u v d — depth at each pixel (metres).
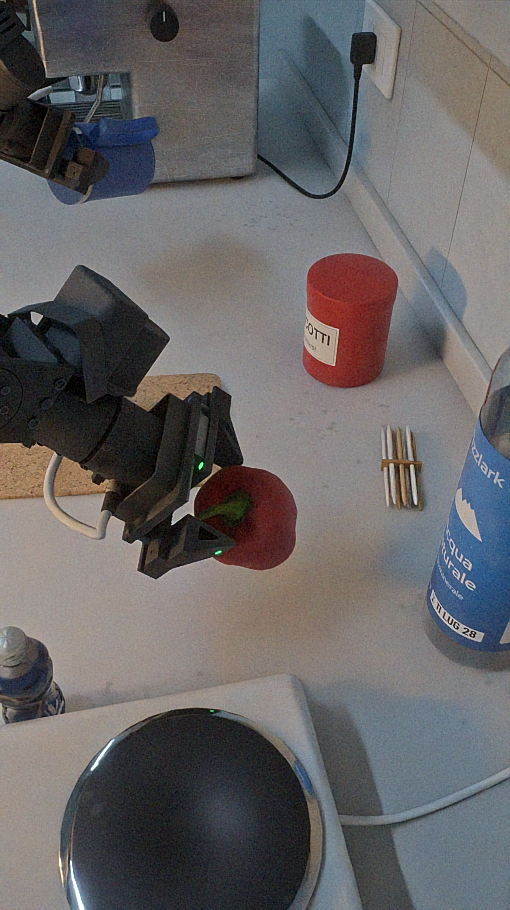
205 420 0.594
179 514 0.758
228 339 0.947
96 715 0.552
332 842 0.496
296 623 0.676
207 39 1.058
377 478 0.794
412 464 0.789
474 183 0.820
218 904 0.461
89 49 1.037
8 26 0.745
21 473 0.785
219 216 1.146
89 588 0.698
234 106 1.128
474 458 0.524
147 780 0.510
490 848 0.553
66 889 0.471
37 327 0.520
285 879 0.471
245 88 1.114
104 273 1.040
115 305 0.489
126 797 0.503
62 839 0.490
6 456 0.801
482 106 0.781
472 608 0.593
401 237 1.017
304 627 0.674
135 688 0.633
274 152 1.289
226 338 0.948
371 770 0.590
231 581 0.705
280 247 1.090
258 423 0.847
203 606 0.687
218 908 0.460
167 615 0.680
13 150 0.818
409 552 0.730
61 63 1.042
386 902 0.528
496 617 0.590
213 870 0.474
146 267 1.051
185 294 1.010
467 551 0.564
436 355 0.931
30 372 0.470
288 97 1.443
